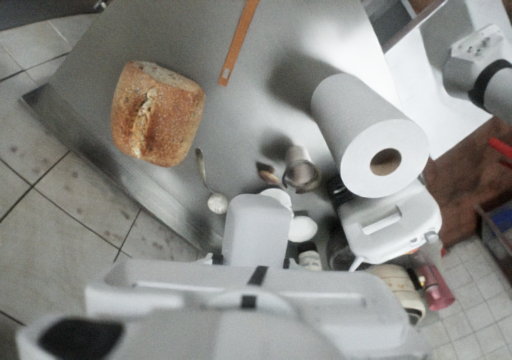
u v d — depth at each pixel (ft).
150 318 0.243
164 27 1.322
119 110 1.335
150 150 1.466
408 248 1.442
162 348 0.200
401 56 1.755
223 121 1.702
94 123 1.678
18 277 0.953
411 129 0.932
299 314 0.408
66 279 1.161
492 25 1.507
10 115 1.213
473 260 6.291
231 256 0.665
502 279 5.437
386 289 0.513
